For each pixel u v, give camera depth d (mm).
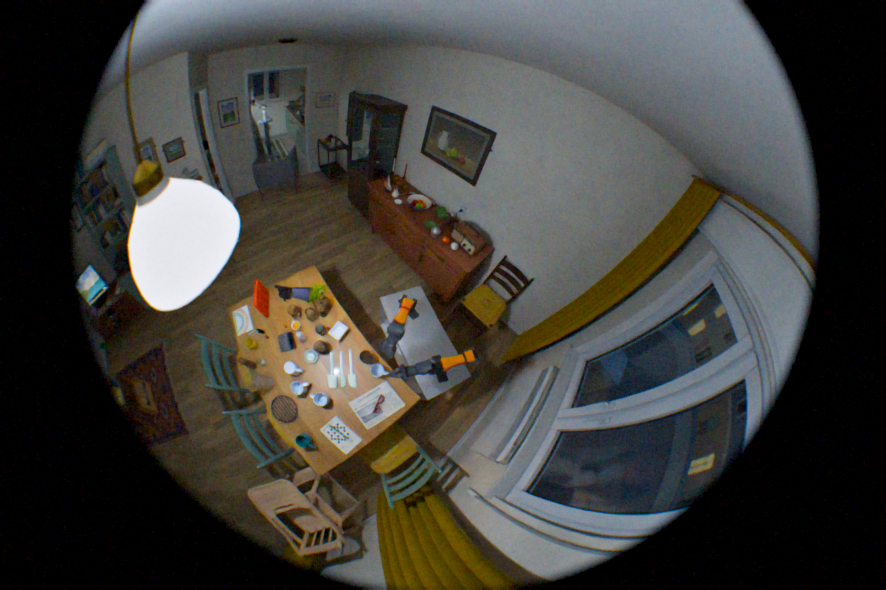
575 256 1451
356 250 2520
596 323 1156
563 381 978
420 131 2045
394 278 2387
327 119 3059
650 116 596
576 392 837
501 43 819
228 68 1145
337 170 3538
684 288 554
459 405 1452
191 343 763
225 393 693
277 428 595
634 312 822
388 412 823
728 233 268
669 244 645
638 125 806
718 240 322
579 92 981
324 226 2637
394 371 766
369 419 757
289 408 624
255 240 2032
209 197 238
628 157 936
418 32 1027
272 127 4174
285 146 4030
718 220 347
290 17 554
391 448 791
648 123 708
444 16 617
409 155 2302
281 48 1580
